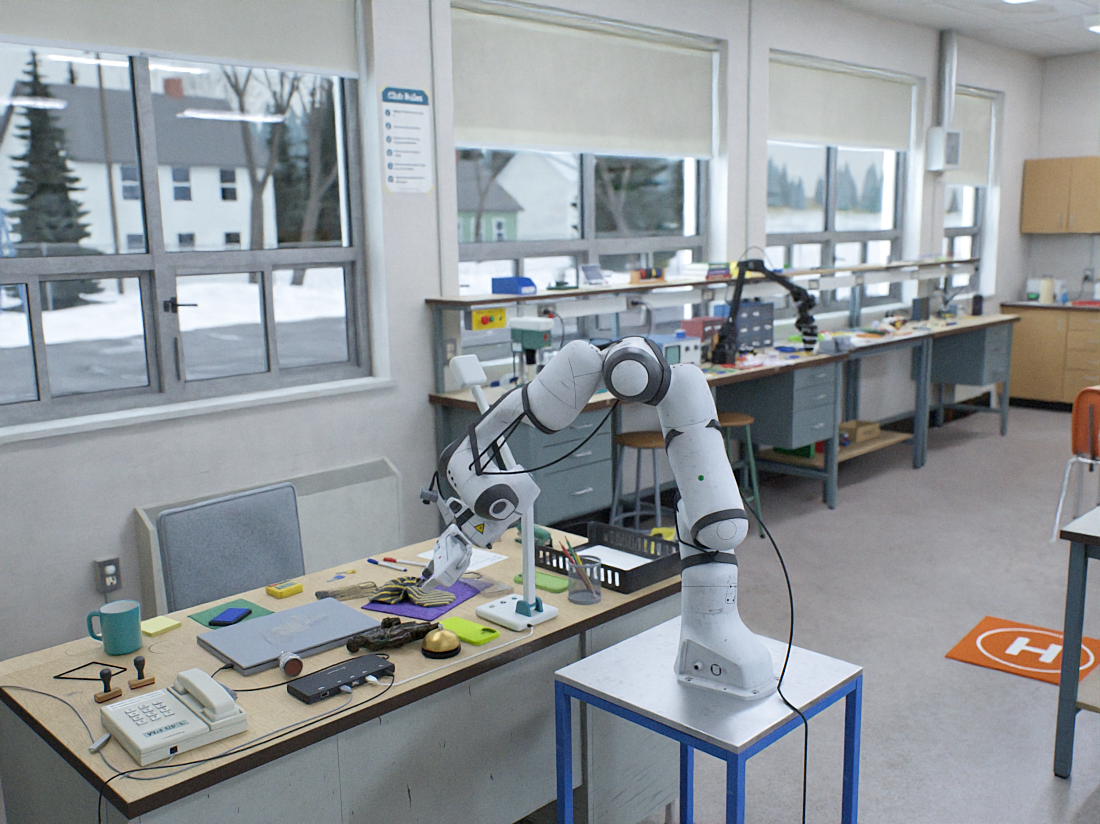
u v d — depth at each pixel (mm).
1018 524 5534
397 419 4449
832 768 3108
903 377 7713
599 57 5189
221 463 3892
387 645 2176
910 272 7072
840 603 4442
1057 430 7933
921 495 6146
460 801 2202
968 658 3842
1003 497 6070
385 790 2053
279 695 1995
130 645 2202
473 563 2752
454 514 2168
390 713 2039
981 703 3507
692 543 2063
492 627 2313
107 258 3634
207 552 2808
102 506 3594
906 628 4159
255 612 2426
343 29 4142
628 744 2568
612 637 2475
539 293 4660
